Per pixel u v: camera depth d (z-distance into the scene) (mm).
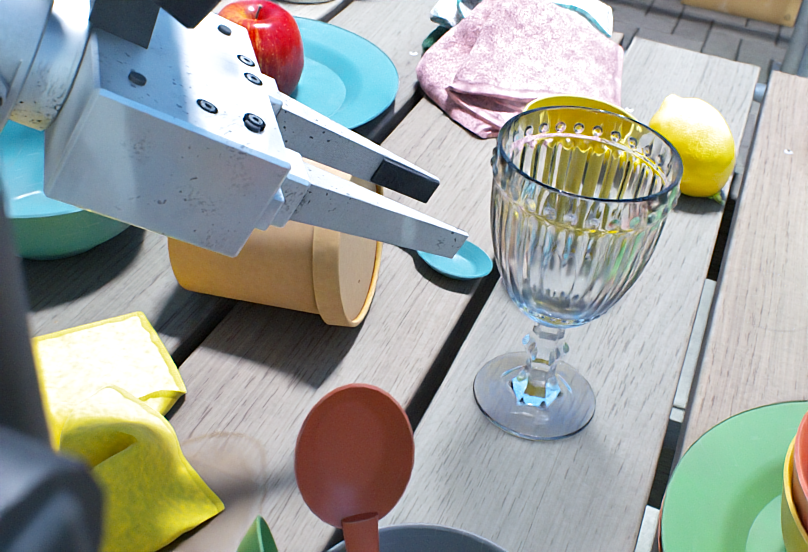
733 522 464
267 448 496
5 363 103
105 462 430
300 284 529
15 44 310
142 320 561
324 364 550
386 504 320
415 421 564
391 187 453
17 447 88
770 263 673
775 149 807
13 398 106
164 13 383
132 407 487
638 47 946
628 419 539
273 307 584
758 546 464
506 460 506
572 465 508
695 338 1794
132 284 589
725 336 605
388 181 451
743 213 722
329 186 380
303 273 524
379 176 447
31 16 311
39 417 114
